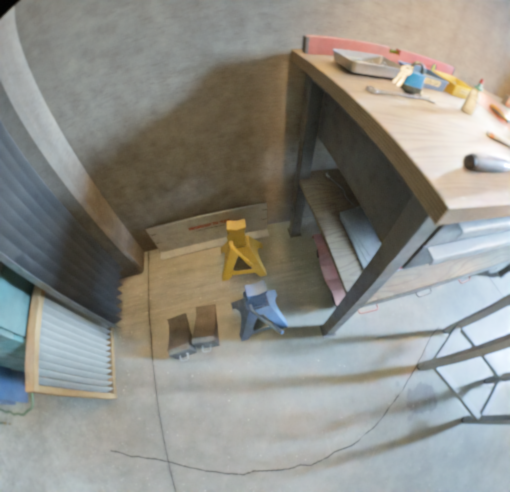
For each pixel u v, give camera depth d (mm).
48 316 639
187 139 749
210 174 923
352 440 888
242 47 502
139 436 870
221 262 1229
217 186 991
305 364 1026
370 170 528
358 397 965
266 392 975
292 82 640
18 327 530
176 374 995
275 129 803
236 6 379
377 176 508
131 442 855
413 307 1140
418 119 343
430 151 296
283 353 1045
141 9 308
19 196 439
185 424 907
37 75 316
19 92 280
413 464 826
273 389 980
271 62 564
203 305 1131
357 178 598
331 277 1140
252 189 1060
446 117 369
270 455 866
